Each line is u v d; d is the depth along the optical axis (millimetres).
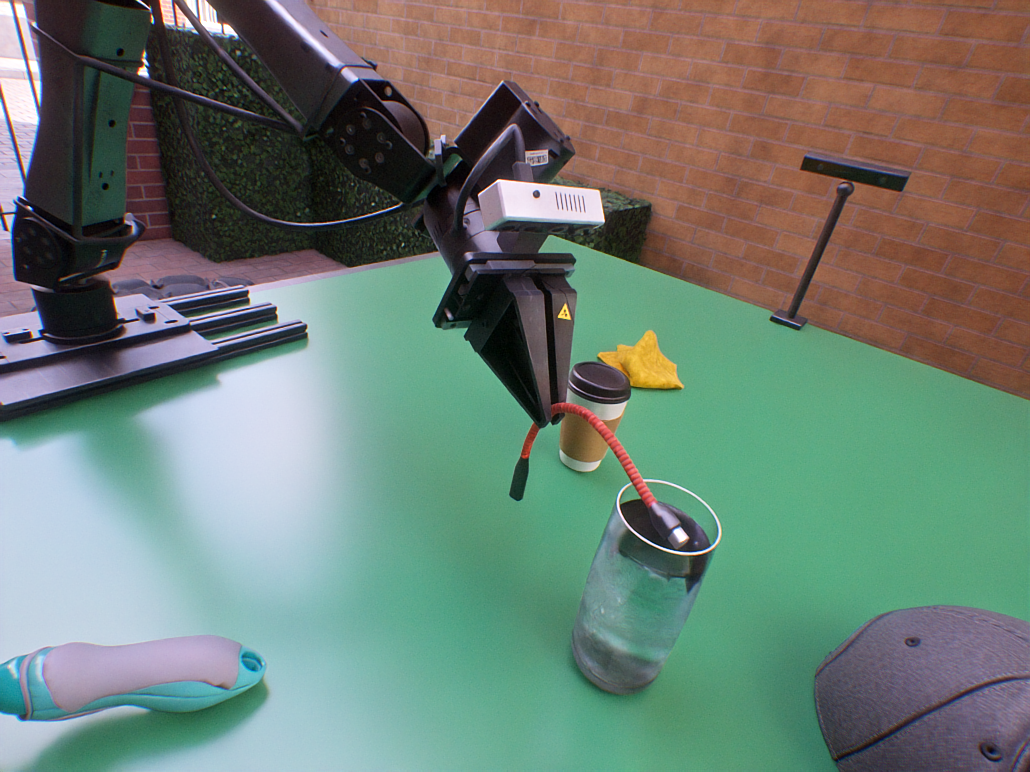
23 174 2569
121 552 400
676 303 1103
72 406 533
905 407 842
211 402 573
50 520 414
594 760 328
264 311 741
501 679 363
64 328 553
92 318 562
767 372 874
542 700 355
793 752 351
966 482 677
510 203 339
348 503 479
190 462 492
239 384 610
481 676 362
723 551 502
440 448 568
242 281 2419
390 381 667
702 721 360
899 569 519
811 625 443
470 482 529
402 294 914
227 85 2568
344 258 3117
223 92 2567
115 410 538
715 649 409
